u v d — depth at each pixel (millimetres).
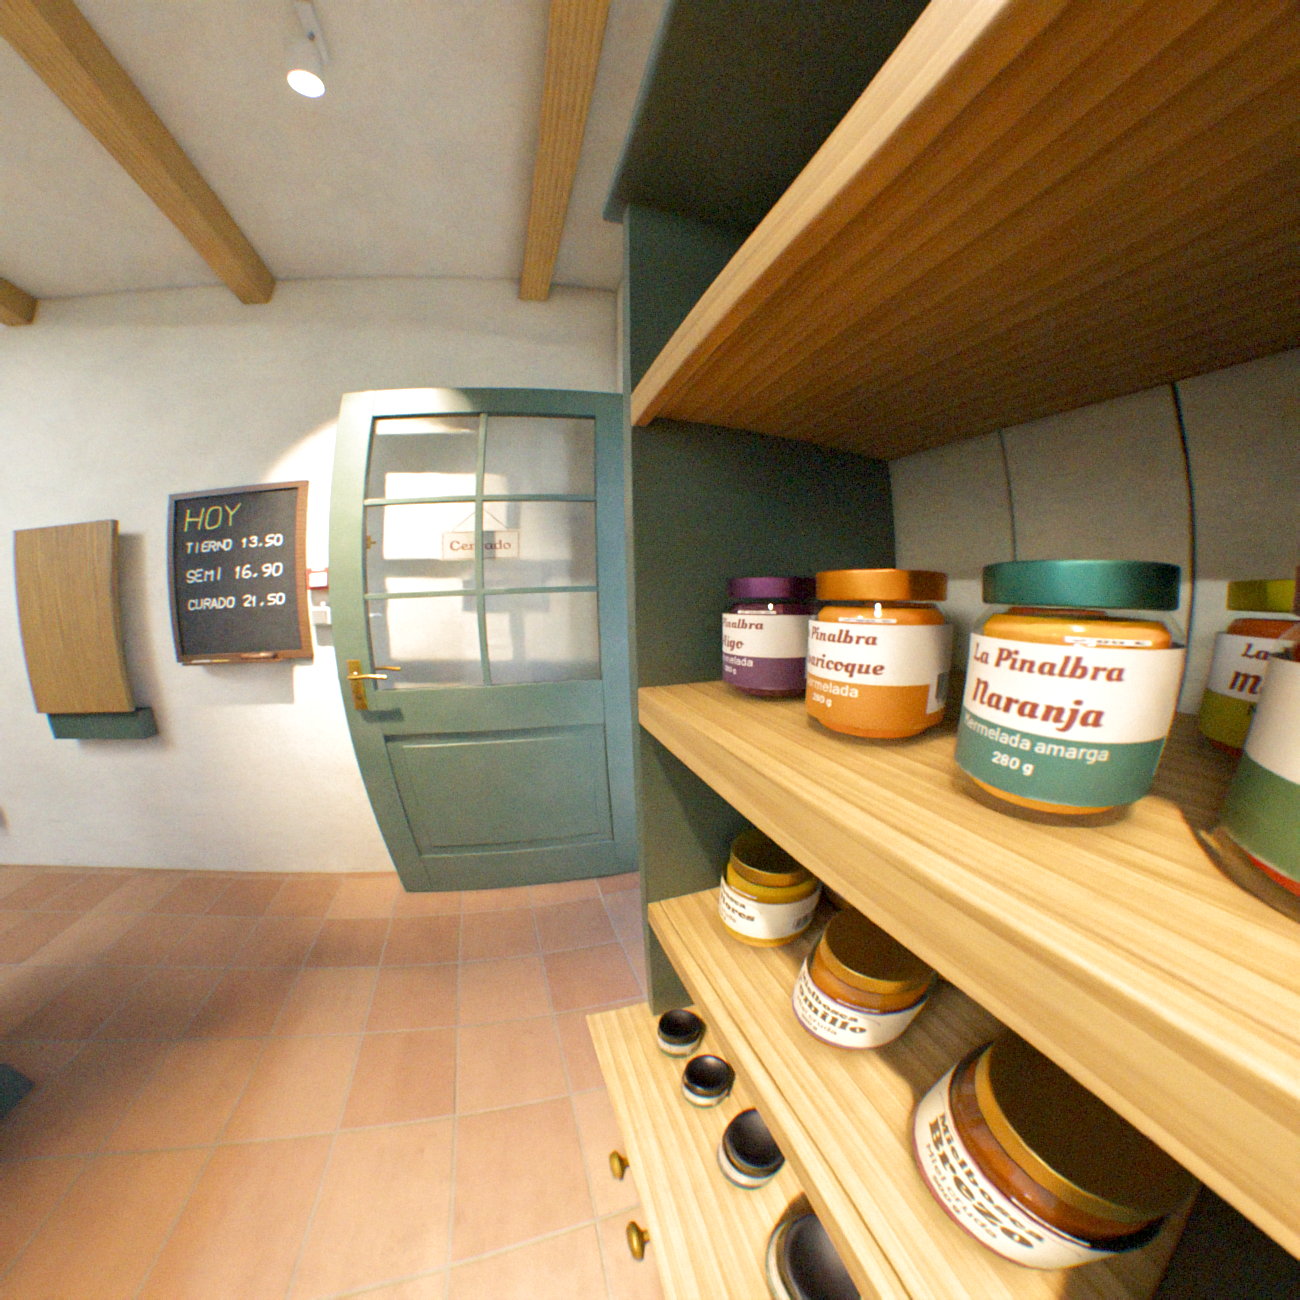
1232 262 52
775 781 143
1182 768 93
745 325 158
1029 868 69
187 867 998
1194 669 142
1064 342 121
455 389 1037
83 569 745
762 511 321
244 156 401
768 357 189
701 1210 135
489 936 1013
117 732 846
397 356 1083
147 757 943
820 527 341
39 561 676
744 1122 177
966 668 308
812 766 151
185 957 627
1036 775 85
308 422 1030
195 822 1017
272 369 938
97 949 542
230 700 1060
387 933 951
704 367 204
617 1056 306
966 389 192
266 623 1078
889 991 140
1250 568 112
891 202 71
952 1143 68
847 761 153
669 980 368
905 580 152
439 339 1116
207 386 863
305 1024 547
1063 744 80
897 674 155
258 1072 398
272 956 733
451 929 1023
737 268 121
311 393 1010
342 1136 323
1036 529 235
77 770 826
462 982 799
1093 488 188
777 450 319
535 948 978
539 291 1130
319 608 1110
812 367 196
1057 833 80
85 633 766
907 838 94
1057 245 71
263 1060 427
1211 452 118
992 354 148
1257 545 108
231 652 1041
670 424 287
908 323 138
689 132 162
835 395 230
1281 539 97
